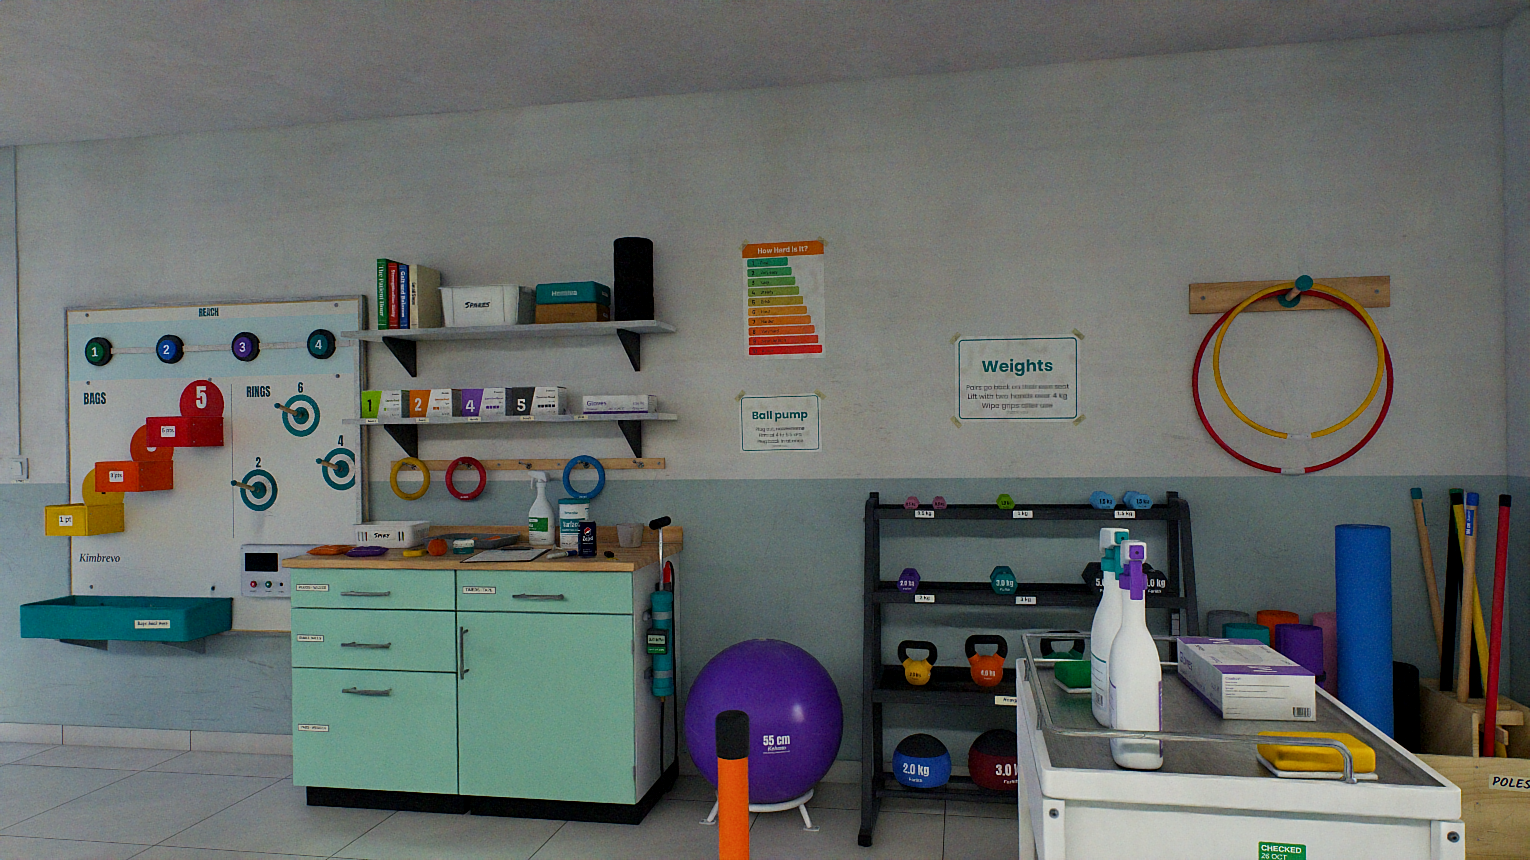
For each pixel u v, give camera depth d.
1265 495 3.300
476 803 3.309
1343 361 3.255
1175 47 3.295
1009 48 3.278
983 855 2.941
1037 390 3.433
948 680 3.300
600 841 3.082
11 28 3.021
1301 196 3.276
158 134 4.077
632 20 3.011
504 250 3.801
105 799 3.521
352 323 3.875
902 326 3.521
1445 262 3.198
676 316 3.675
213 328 3.990
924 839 3.061
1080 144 3.405
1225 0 2.938
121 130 4.019
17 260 4.207
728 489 3.641
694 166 3.660
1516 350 3.103
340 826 3.237
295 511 3.925
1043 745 1.259
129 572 4.066
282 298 3.929
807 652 3.303
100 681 4.143
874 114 3.536
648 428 3.697
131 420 4.062
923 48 3.266
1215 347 3.229
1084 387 3.406
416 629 3.285
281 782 3.660
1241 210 3.311
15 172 4.206
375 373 3.904
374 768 3.315
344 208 3.926
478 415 3.635
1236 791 1.130
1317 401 3.270
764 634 3.618
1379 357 3.139
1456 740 2.894
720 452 3.646
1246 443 3.310
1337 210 3.256
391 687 3.302
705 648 3.660
